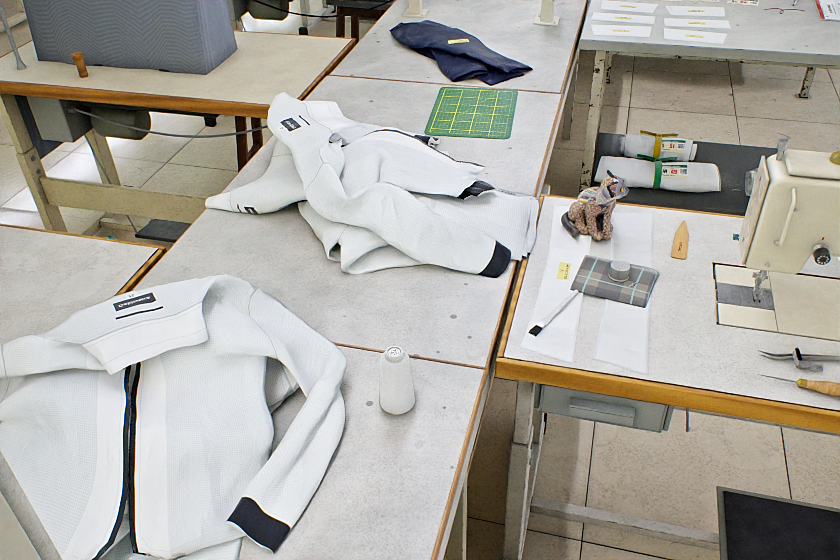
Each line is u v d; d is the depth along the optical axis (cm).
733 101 373.4
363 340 130.0
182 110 215.8
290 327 121.7
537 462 193.8
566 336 128.9
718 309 133.7
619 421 124.4
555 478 196.8
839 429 114.9
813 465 197.6
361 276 144.5
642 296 136.3
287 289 142.0
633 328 130.0
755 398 122.0
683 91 384.4
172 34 222.3
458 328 131.7
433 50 230.4
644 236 151.9
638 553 179.1
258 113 209.5
